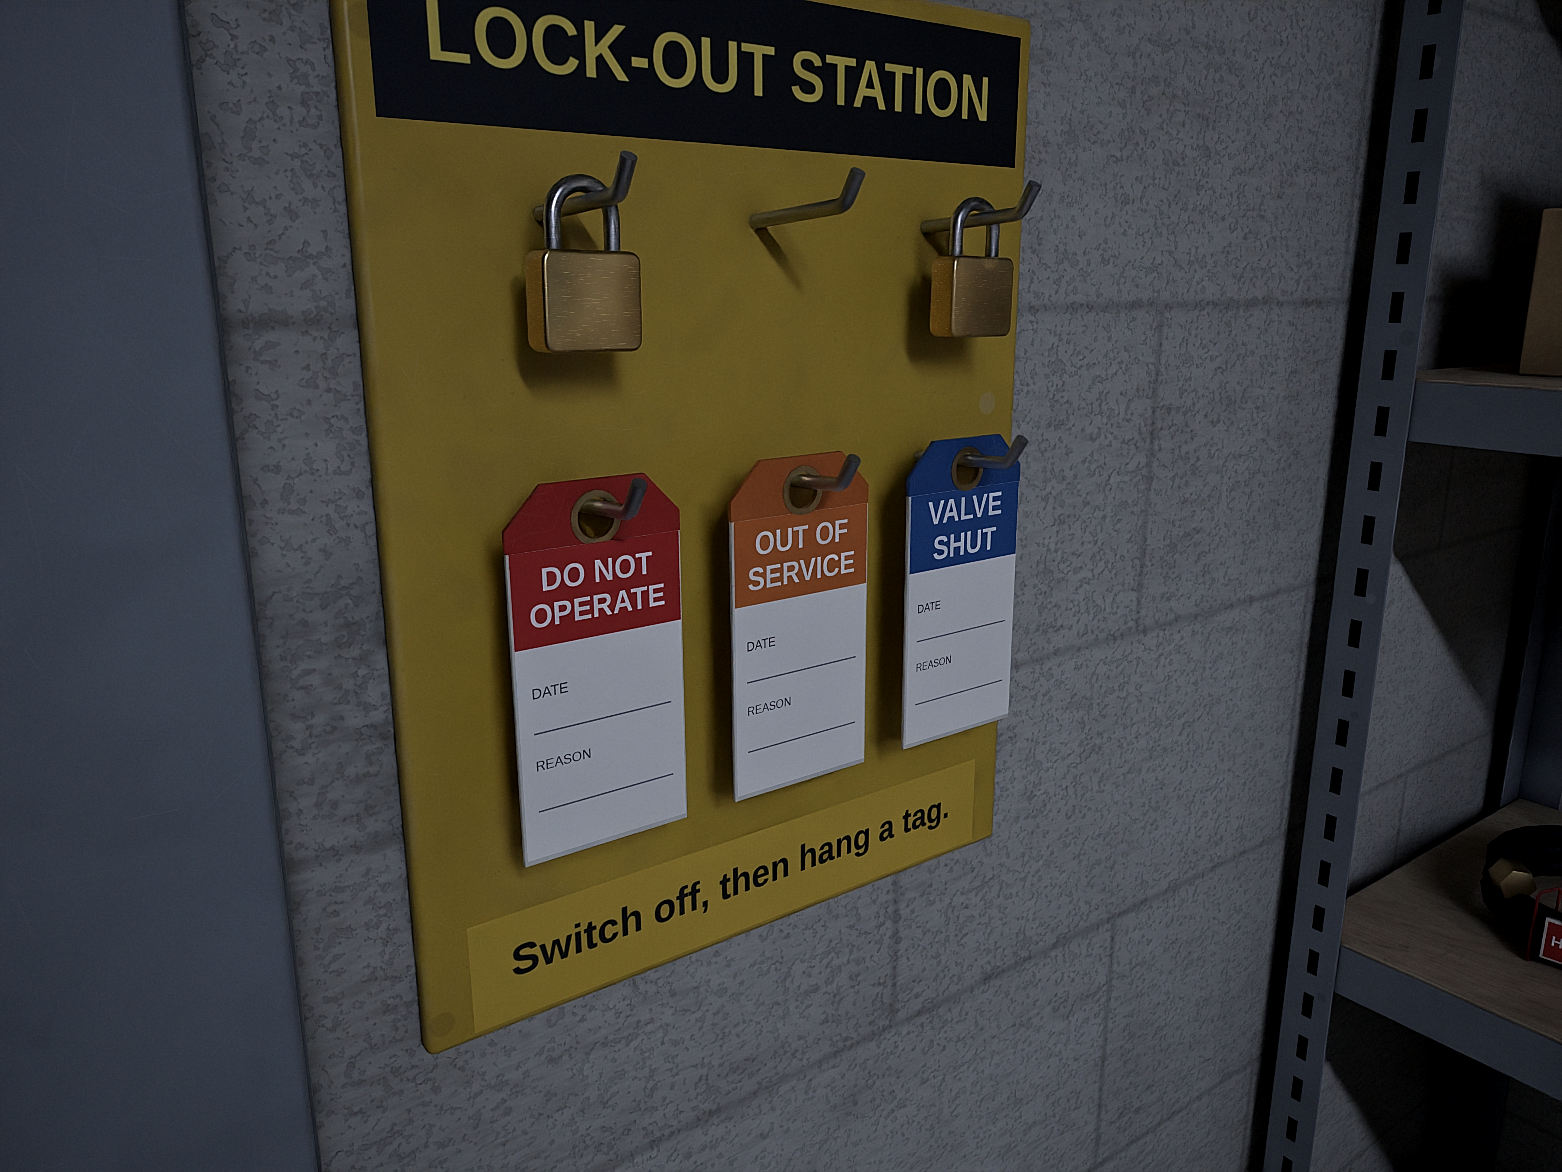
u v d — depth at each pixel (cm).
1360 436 83.0
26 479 26.5
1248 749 87.6
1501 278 96.8
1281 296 78.3
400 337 43.0
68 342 26.5
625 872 54.0
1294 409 82.0
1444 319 92.4
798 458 50.8
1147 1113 89.6
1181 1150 94.0
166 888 30.2
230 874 31.1
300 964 46.8
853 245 54.5
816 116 51.8
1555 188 99.4
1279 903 95.6
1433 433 79.3
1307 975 92.9
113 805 29.0
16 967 28.4
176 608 29.0
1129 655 76.2
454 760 47.7
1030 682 70.7
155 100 26.6
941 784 65.8
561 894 52.1
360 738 46.4
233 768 30.6
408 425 43.8
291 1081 33.3
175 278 27.5
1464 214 90.9
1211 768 85.0
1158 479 74.2
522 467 46.9
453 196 43.1
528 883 50.9
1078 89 63.0
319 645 44.7
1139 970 84.7
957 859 69.9
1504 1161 123.5
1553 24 93.3
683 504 51.8
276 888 31.9
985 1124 77.1
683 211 48.9
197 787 30.1
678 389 50.5
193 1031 31.3
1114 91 64.7
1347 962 90.3
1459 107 87.2
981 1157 77.6
